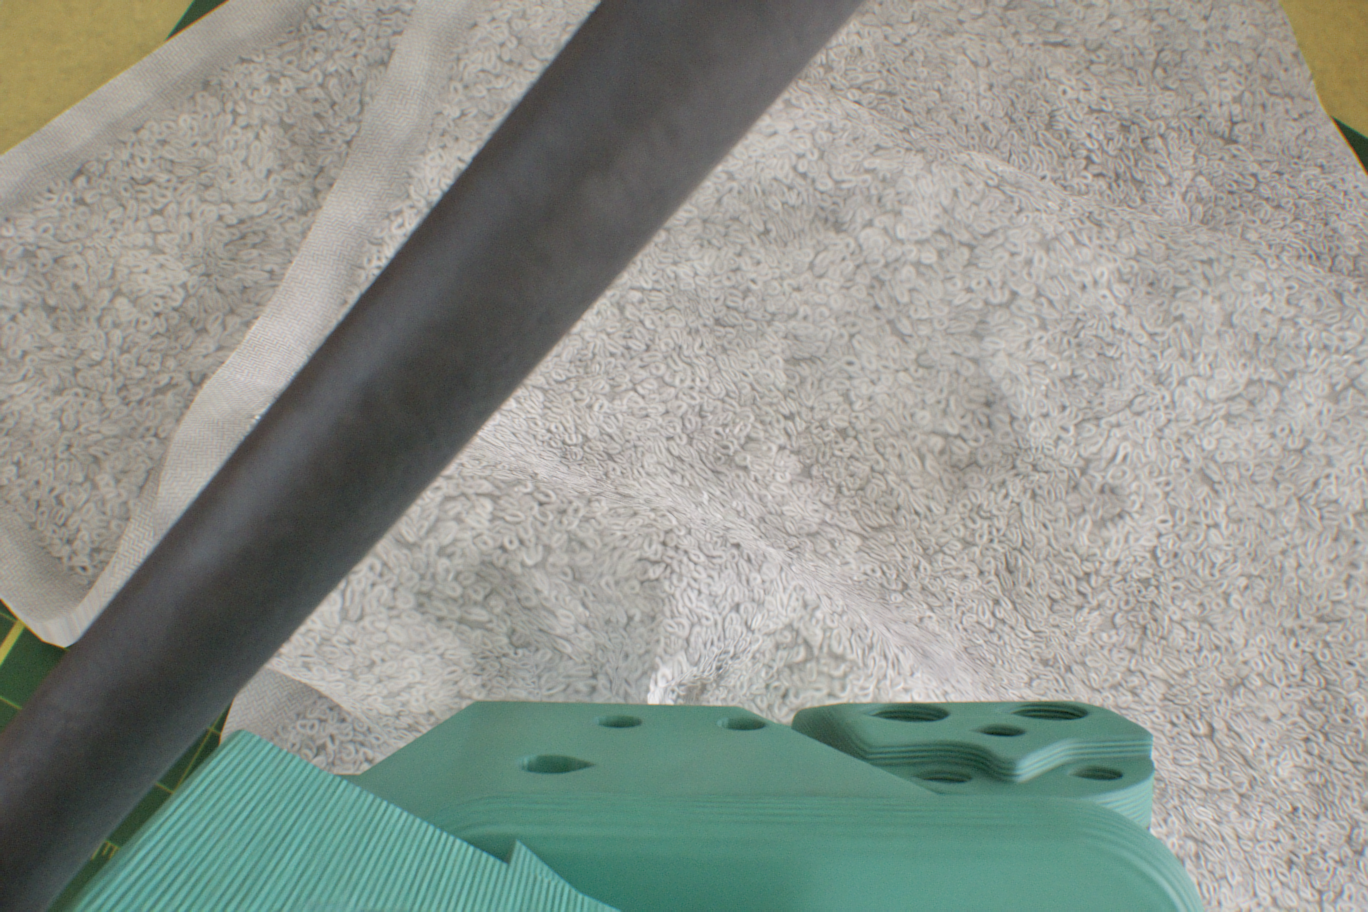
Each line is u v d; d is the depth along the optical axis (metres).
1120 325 0.223
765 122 0.228
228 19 0.249
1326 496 0.221
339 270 0.227
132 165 0.241
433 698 0.194
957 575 0.219
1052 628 0.218
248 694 0.217
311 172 0.246
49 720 0.053
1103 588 0.220
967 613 0.218
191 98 0.245
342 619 0.185
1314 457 0.222
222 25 0.249
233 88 0.247
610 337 0.225
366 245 0.228
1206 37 0.254
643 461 0.219
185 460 0.194
